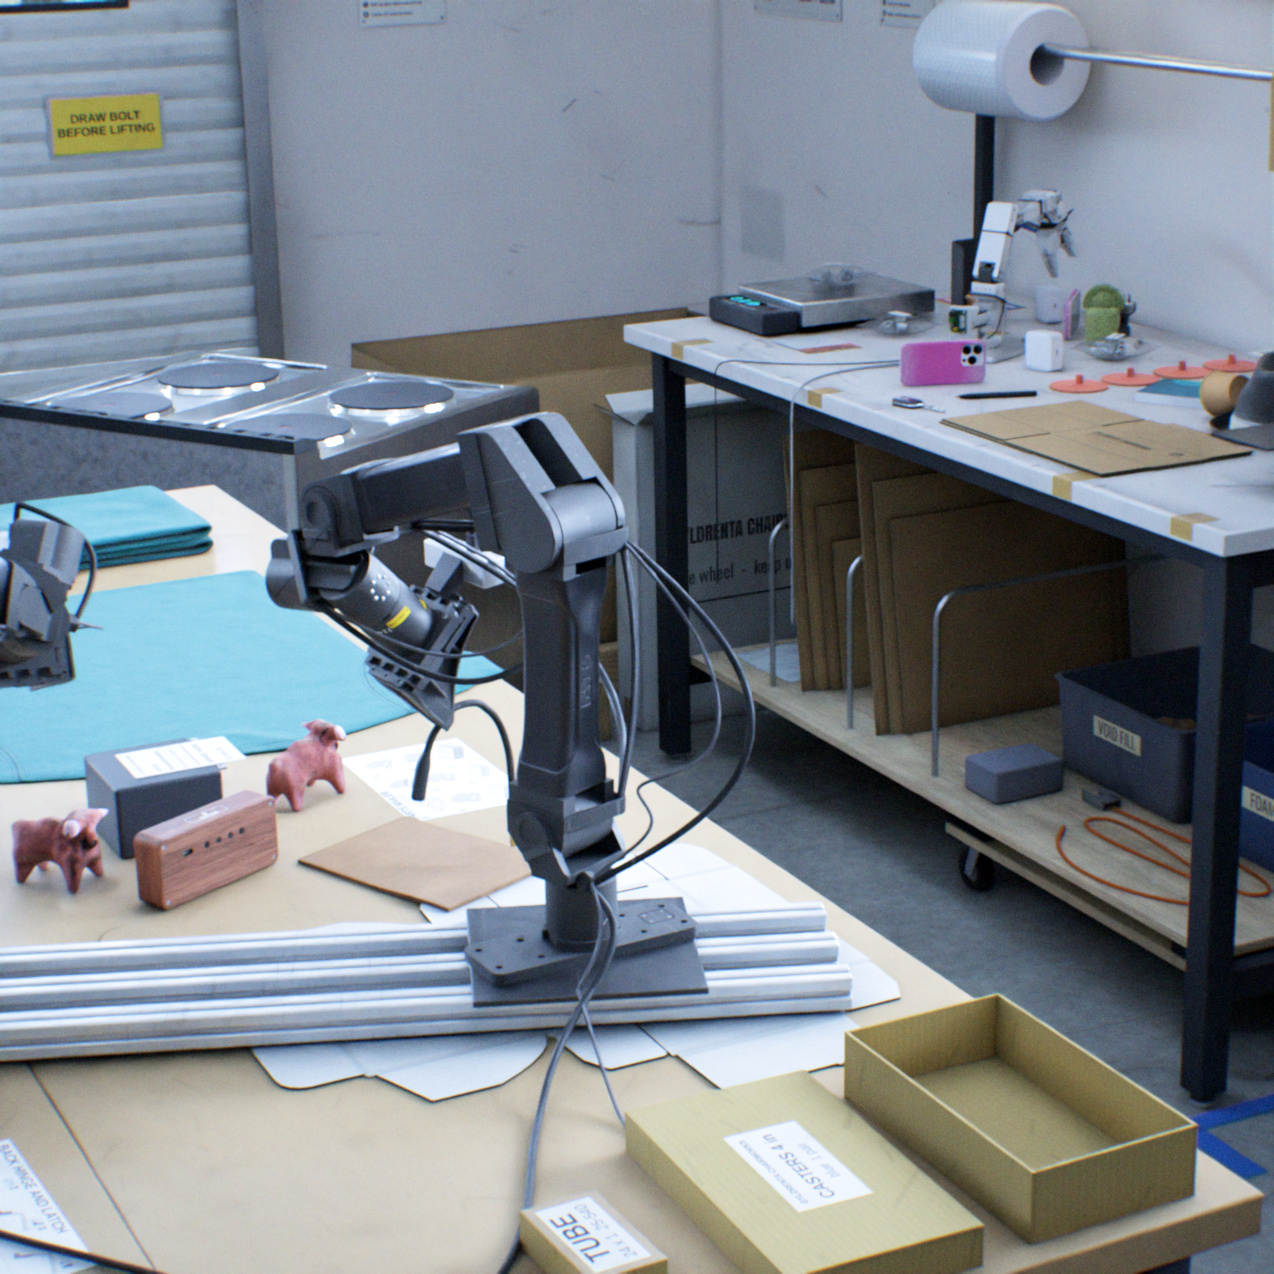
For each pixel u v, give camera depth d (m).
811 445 4.918
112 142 5.623
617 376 5.485
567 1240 1.789
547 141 6.142
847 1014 2.190
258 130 5.726
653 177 6.294
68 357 5.693
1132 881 4.055
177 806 2.561
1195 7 4.675
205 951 2.254
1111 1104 1.966
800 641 4.957
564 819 2.159
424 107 5.979
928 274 5.601
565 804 2.159
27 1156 1.979
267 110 5.724
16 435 4.390
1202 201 4.740
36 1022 2.121
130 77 5.606
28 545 2.373
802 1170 1.870
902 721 4.731
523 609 2.140
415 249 6.060
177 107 5.670
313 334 5.999
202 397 4.692
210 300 5.807
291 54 5.803
